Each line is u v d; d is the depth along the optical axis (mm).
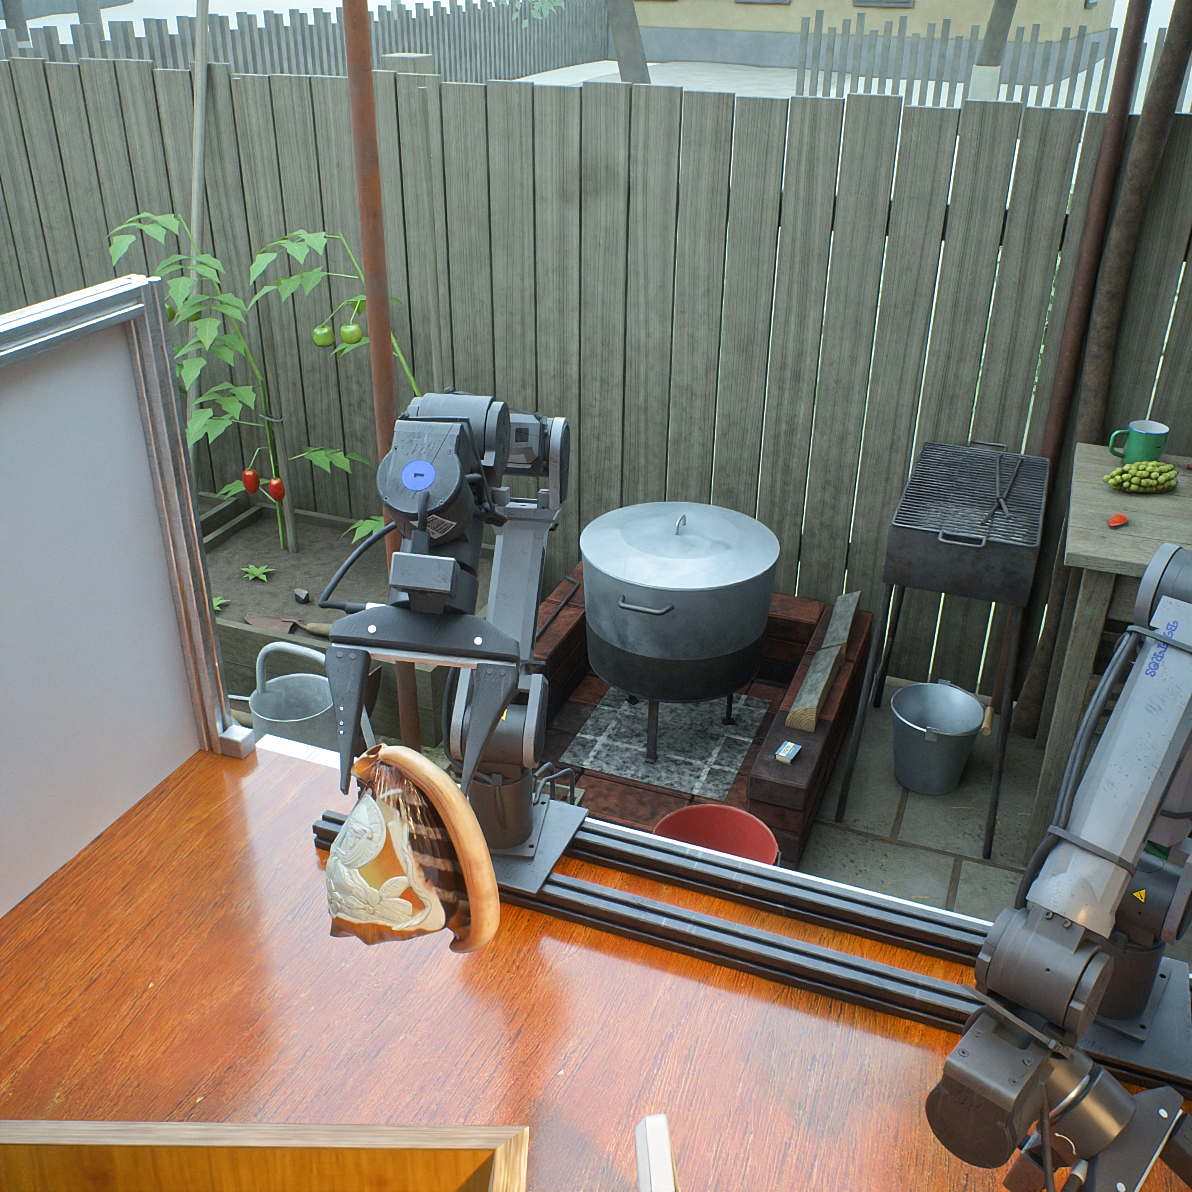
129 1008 1056
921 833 2629
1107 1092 781
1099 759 791
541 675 1149
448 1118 960
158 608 1286
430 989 1080
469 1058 1012
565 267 2990
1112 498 2369
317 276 2862
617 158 2821
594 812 2612
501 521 875
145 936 1134
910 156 2584
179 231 3369
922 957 1120
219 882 1201
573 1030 1040
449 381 3260
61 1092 977
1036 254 2578
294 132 3101
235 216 3279
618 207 2872
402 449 817
